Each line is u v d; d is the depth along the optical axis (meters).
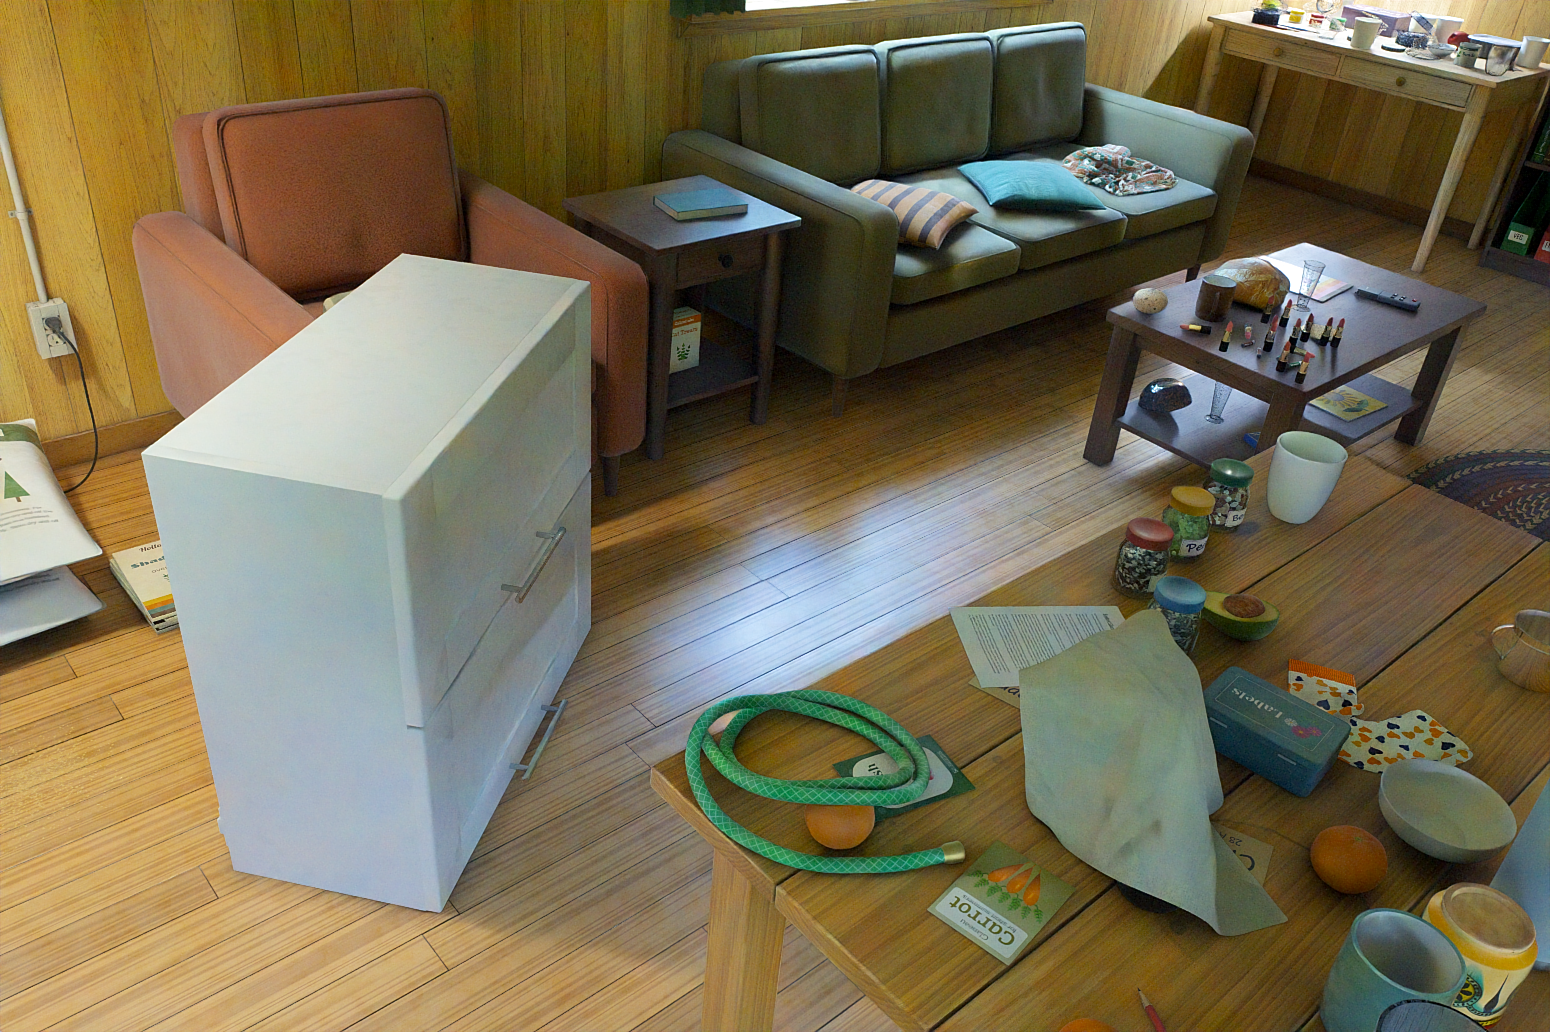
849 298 3.209
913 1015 0.989
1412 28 5.018
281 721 1.778
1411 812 1.221
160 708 2.277
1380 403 3.476
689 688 2.439
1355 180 5.576
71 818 2.042
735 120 3.575
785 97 3.517
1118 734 1.093
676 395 3.170
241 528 1.603
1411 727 1.332
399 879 1.912
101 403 2.940
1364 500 1.761
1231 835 1.180
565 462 2.202
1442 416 3.781
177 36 2.692
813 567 2.830
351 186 2.750
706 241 2.918
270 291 2.419
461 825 1.975
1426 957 0.993
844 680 1.334
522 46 3.238
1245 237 5.105
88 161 2.688
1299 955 1.069
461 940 1.901
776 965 1.343
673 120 3.664
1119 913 1.093
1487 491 3.379
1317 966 1.061
